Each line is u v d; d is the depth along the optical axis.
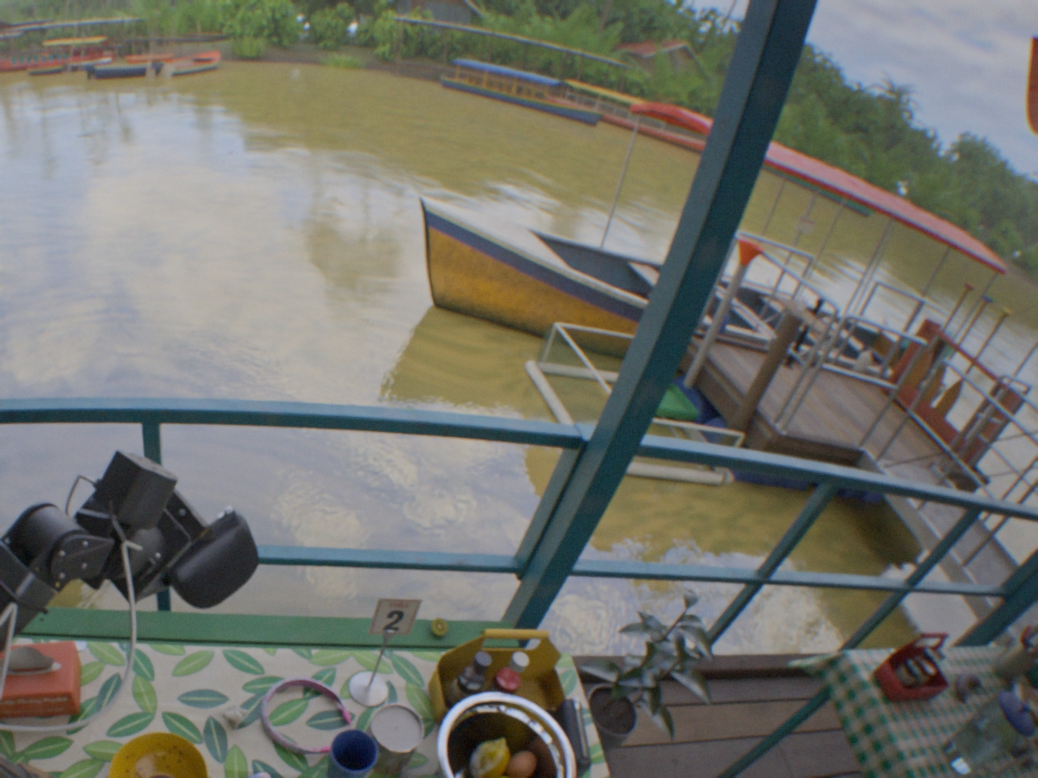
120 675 1.128
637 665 1.675
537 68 27.290
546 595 1.539
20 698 1.011
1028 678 1.052
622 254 5.183
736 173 0.734
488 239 4.359
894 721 1.013
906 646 1.026
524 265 4.382
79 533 0.571
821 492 1.345
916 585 1.578
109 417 1.303
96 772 1.000
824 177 3.164
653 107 3.834
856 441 3.281
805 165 3.228
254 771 1.008
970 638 1.758
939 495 1.264
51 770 0.999
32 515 0.573
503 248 4.362
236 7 30.068
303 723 1.068
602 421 1.200
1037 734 0.861
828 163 27.699
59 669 1.043
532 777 0.955
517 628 1.646
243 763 1.017
